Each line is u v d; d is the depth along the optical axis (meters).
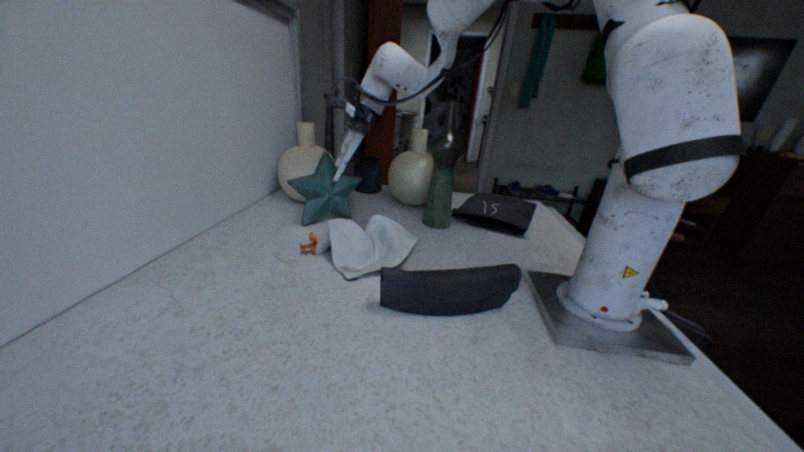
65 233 0.436
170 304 0.475
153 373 0.362
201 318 0.451
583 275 0.484
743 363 1.432
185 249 0.631
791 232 2.220
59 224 0.428
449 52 0.568
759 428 0.351
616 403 0.366
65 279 0.443
